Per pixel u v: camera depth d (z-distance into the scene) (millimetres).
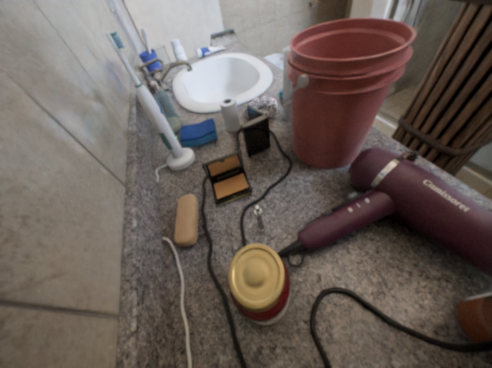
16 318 121
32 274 140
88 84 345
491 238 204
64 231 179
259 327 242
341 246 287
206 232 331
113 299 203
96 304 181
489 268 209
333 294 251
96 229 220
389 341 215
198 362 230
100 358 164
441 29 1535
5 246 131
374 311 229
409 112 749
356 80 240
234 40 1343
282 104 343
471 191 306
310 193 354
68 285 162
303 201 345
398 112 1671
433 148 688
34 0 284
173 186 423
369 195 281
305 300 252
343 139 316
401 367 201
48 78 244
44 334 132
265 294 172
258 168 415
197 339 245
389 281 250
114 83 484
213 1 1649
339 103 267
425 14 1371
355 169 304
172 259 317
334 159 354
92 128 298
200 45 1805
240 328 244
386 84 244
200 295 276
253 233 323
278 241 307
